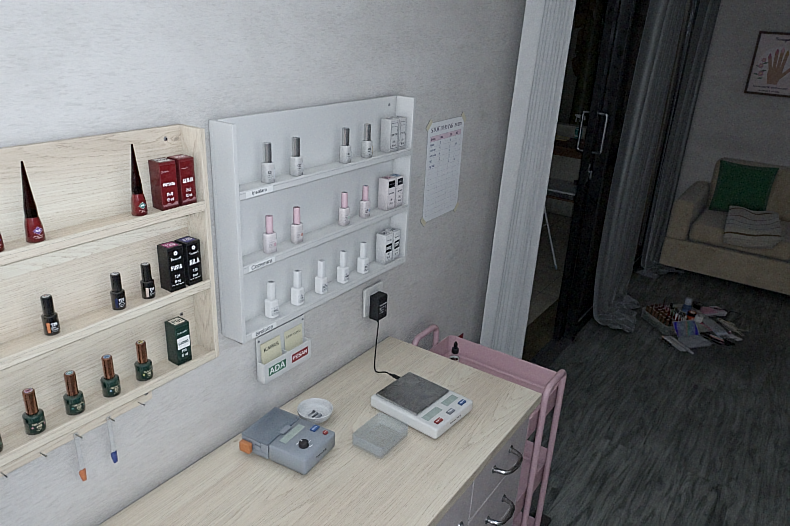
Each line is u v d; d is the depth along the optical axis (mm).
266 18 1191
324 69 1360
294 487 1280
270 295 1342
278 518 1201
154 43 1013
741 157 5021
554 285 4465
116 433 1148
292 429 1380
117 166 1002
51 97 901
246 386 1414
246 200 1253
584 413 3035
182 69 1068
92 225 970
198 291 1140
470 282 2296
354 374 1685
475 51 1889
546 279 4559
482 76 1967
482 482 1483
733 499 2535
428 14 1634
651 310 3975
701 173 5220
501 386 1667
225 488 1268
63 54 900
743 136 4970
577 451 2766
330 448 1377
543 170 2407
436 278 2060
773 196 4764
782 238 4335
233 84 1166
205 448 1354
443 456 1393
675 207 4596
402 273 1866
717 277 4568
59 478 1073
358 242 1616
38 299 950
